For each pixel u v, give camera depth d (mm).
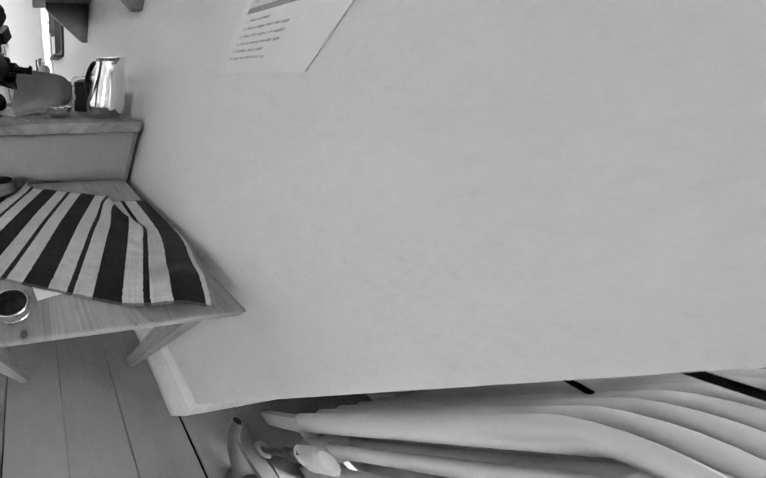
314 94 234
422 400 462
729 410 244
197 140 413
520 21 133
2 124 524
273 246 299
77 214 500
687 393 265
